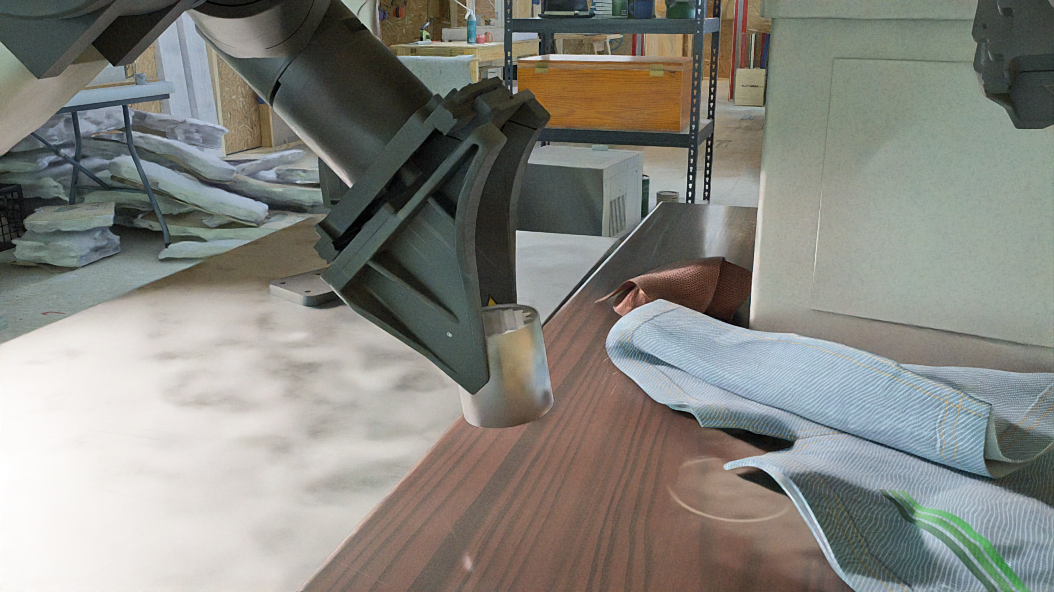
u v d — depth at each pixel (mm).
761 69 9927
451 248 396
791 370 520
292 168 4757
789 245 629
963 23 540
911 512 426
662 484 461
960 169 560
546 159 3621
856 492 428
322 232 395
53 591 422
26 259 3862
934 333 594
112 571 438
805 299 633
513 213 448
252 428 587
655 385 573
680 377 586
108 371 679
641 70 4147
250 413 609
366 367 687
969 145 553
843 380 490
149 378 666
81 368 685
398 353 714
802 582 382
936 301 587
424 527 423
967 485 443
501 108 392
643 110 4196
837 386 492
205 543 461
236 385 654
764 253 640
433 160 403
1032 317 560
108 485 517
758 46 10268
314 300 825
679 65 4089
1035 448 482
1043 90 382
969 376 540
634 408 549
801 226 621
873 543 400
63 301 3428
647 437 512
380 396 636
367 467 538
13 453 554
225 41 354
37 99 265
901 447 475
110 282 3664
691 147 4141
